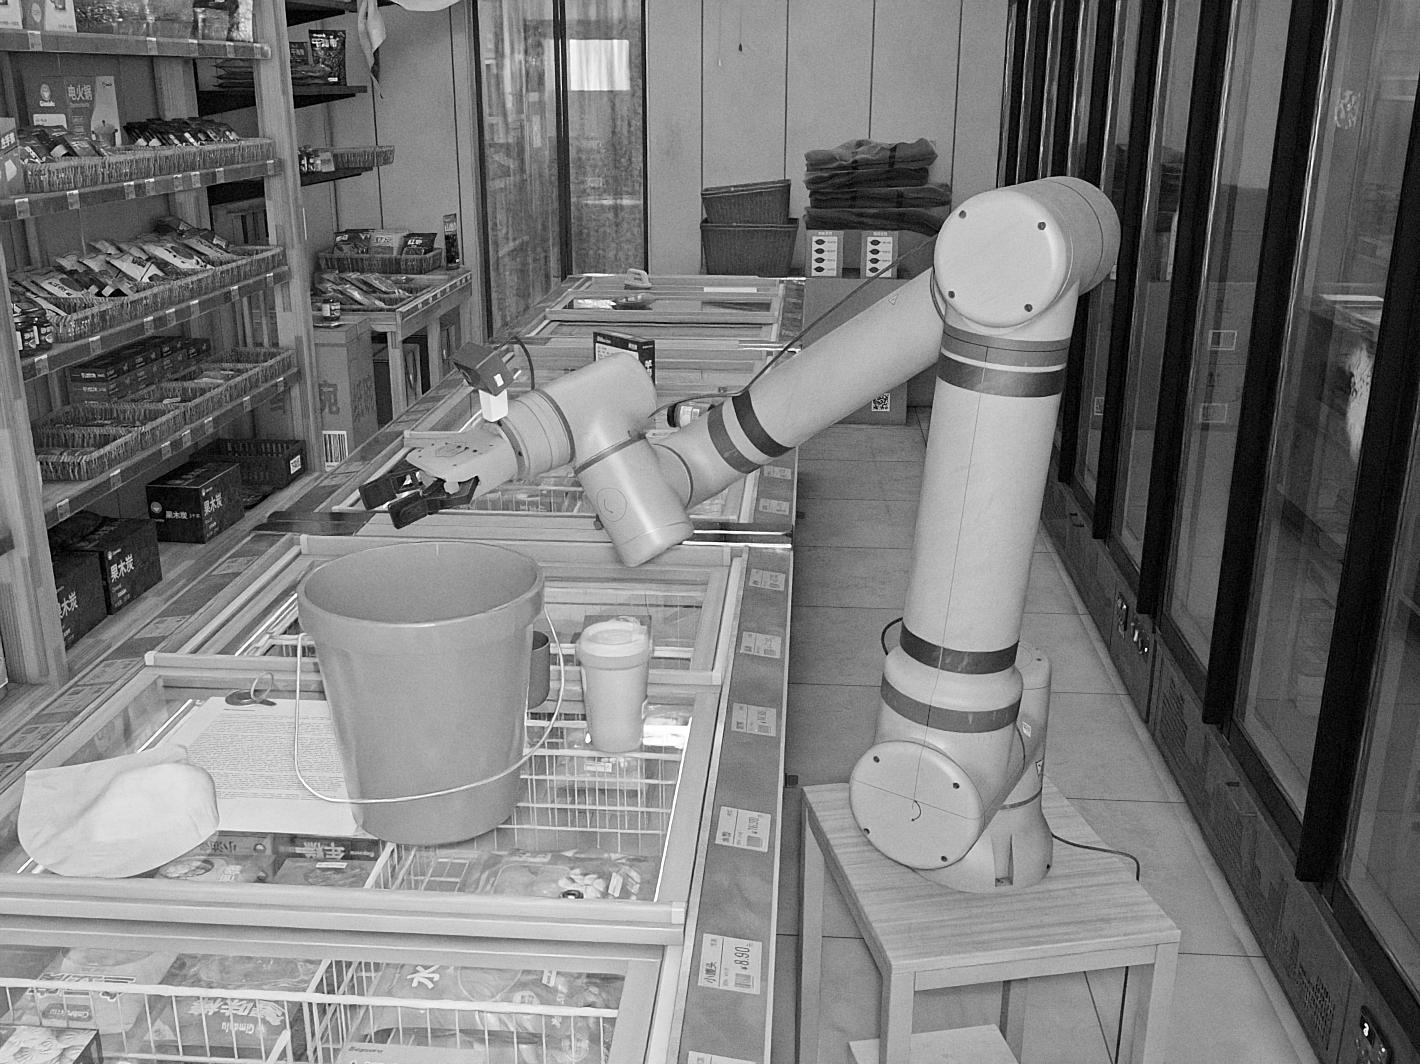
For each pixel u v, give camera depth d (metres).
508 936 1.360
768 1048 1.201
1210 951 2.695
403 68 6.823
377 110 6.896
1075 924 1.667
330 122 6.934
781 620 2.131
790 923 2.781
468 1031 1.453
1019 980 2.132
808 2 6.585
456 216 6.914
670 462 1.726
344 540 2.465
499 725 1.471
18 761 1.675
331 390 5.563
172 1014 1.518
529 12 10.879
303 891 1.377
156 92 5.103
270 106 5.060
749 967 1.298
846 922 2.785
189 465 4.824
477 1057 1.402
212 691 1.932
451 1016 1.452
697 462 1.762
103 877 1.408
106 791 1.525
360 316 5.817
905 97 6.686
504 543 2.441
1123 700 3.779
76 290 4.158
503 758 1.495
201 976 1.565
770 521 2.592
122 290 4.197
